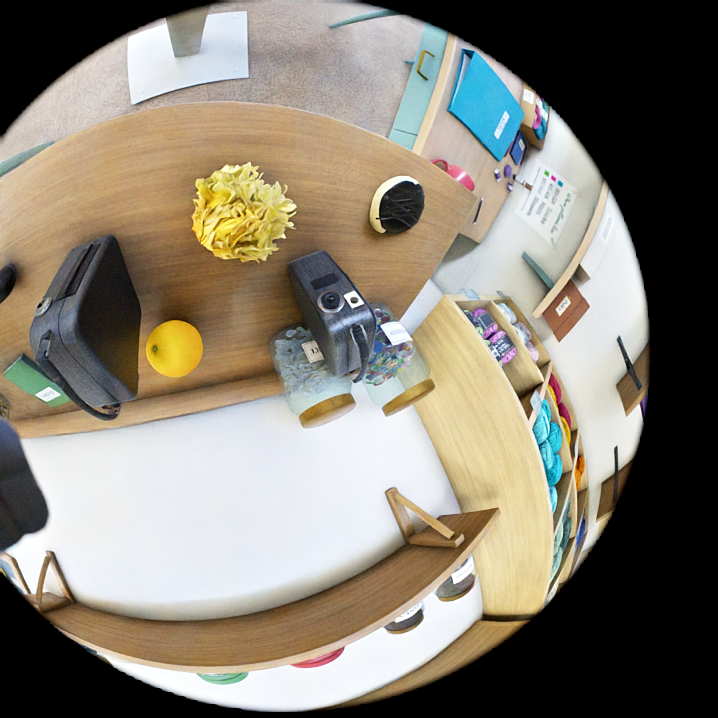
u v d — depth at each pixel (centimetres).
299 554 27.1
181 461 33.0
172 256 18.0
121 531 22.4
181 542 24.7
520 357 37.3
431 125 21.9
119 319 14.1
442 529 21.9
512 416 24.1
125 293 15.9
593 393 20.7
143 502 27.0
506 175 30.1
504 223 46.6
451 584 17.1
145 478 29.5
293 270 21.8
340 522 31.3
